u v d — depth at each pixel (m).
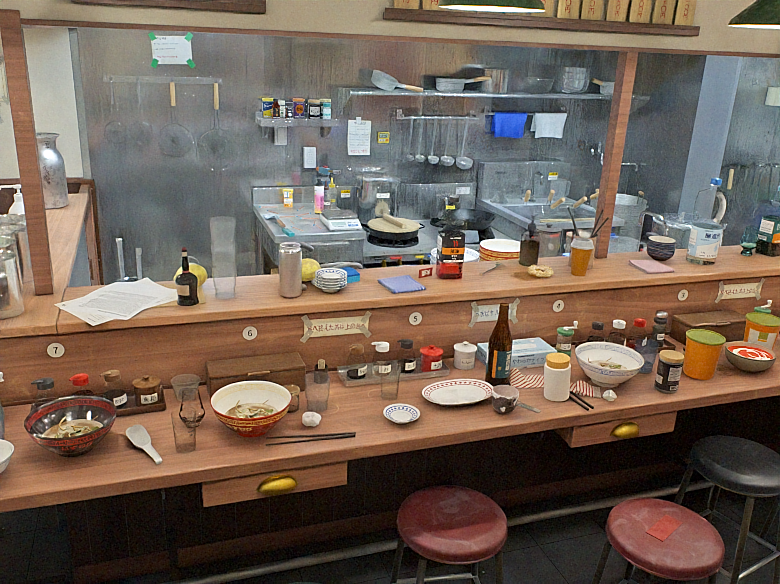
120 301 2.022
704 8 2.452
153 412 1.910
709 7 2.457
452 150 4.705
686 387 2.191
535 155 4.918
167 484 1.658
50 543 2.604
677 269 2.576
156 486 1.651
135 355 1.978
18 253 2.107
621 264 2.605
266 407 1.885
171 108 4.058
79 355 1.928
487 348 2.282
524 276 2.418
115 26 1.887
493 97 4.674
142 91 3.979
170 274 4.373
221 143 4.212
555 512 2.593
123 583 2.432
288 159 4.372
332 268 2.234
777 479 2.231
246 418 1.727
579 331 2.460
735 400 2.193
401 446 1.840
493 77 4.383
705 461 2.317
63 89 3.850
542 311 2.380
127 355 1.971
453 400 2.033
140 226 4.220
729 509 2.975
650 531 1.951
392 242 4.281
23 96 1.874
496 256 2.964
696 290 2.572
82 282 3.034
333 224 3.858
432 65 4.469
